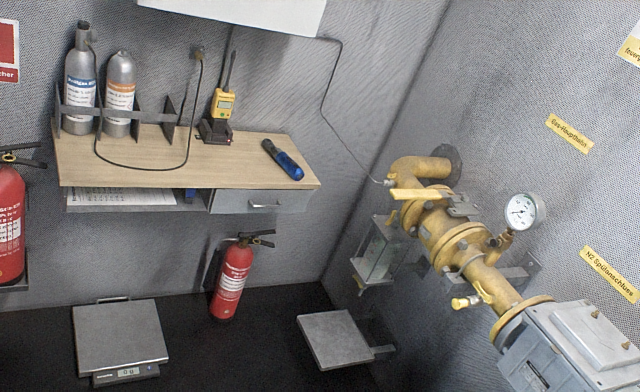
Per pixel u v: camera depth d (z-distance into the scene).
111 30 1.462
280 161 1.718
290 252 2.393
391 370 2.150
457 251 1.435
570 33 1.456
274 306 2.398
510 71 1.624
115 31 1.468
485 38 1.707
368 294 2.279
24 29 1.380
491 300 1.329
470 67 1.762
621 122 1.340
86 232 1.870
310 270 2.544
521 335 1.214
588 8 1.413
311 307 2.468
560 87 1.481
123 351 1.932
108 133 1.555
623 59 1.336
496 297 1.335
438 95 1.892
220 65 1.654
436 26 1.892
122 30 1.473
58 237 1.838
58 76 1.487
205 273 2.257
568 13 1.461
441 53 1.878
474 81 1.747
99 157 1.466
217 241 2.158
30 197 1.697
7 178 1.487
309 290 2.555
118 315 2.047
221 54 1.632
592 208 1.405
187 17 1.519
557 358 1.137
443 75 1.870
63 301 2.040
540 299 1.250
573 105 1.448
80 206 1.476
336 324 2.118
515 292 1.335
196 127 1.765
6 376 1.778
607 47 1.370
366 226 2.284
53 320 1.993
